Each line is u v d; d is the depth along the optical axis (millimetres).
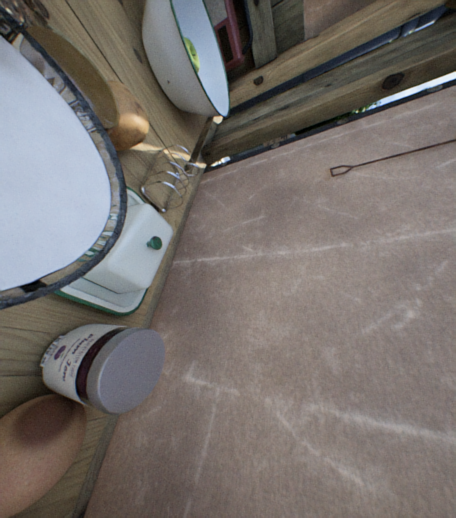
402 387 184
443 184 276
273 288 298
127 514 220
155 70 370
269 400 223
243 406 230
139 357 173
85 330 192
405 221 270
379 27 518
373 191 319
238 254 368
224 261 374
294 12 596
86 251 87
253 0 563
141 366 174
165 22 300
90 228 90
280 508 176
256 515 179
